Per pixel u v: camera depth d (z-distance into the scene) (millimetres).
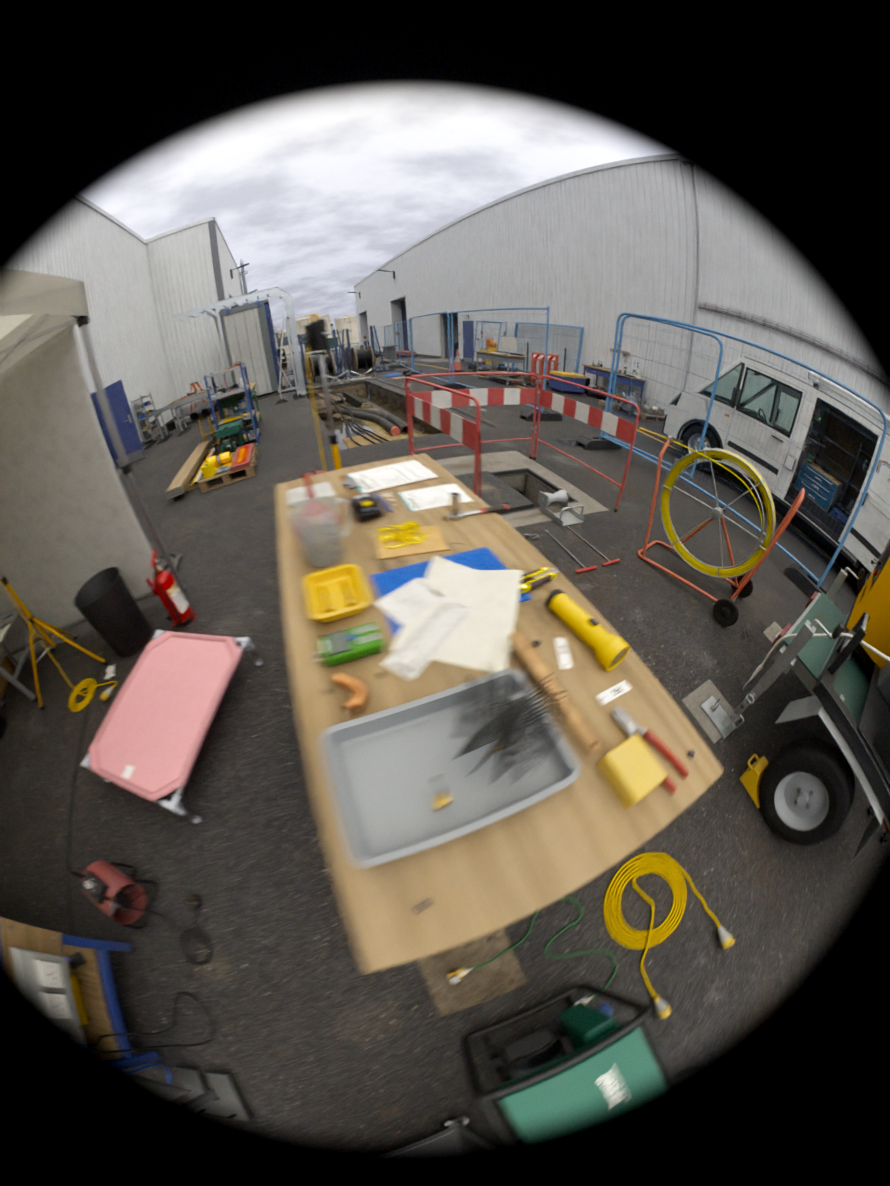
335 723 567
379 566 861
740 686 1427
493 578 781
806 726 1130
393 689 610
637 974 640
